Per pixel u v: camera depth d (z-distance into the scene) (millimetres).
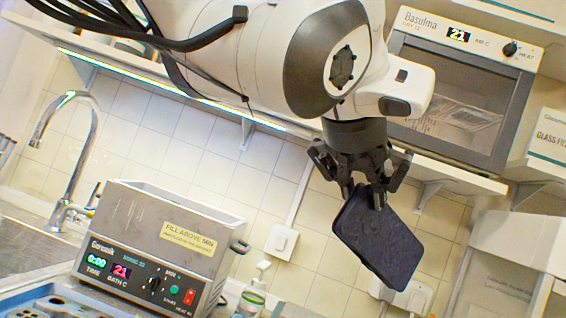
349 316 1057
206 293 770
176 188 1130
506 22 901
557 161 983
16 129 1199
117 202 799
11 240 1017
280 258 1058
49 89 1193
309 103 318
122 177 1147
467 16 934
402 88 403
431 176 922
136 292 779
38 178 1169
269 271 1086
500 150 816
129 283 781
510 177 1025
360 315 1054
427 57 939
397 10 1023
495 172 813
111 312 706
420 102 392
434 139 829
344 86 332
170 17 340
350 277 1066
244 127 1051
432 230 1059
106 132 1164
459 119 991
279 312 873
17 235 1018
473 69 912
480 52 838
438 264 1049
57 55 1201
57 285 716
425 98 398
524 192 1013
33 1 265
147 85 1167
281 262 1085
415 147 847
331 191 1092
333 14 312
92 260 790
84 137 1169
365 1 352
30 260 1006
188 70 362
